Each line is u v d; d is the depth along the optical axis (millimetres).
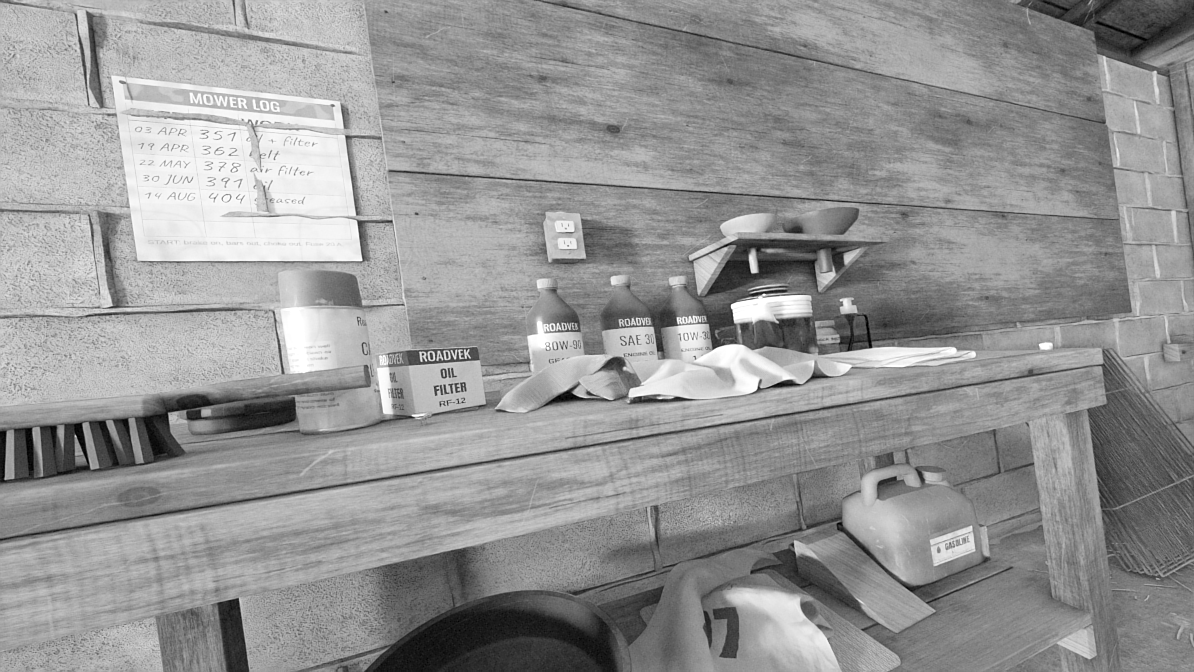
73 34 595
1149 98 1709
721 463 379
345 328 371
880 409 451
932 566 700
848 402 445
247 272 653
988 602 650
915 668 535
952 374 504
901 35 1120
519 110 756
